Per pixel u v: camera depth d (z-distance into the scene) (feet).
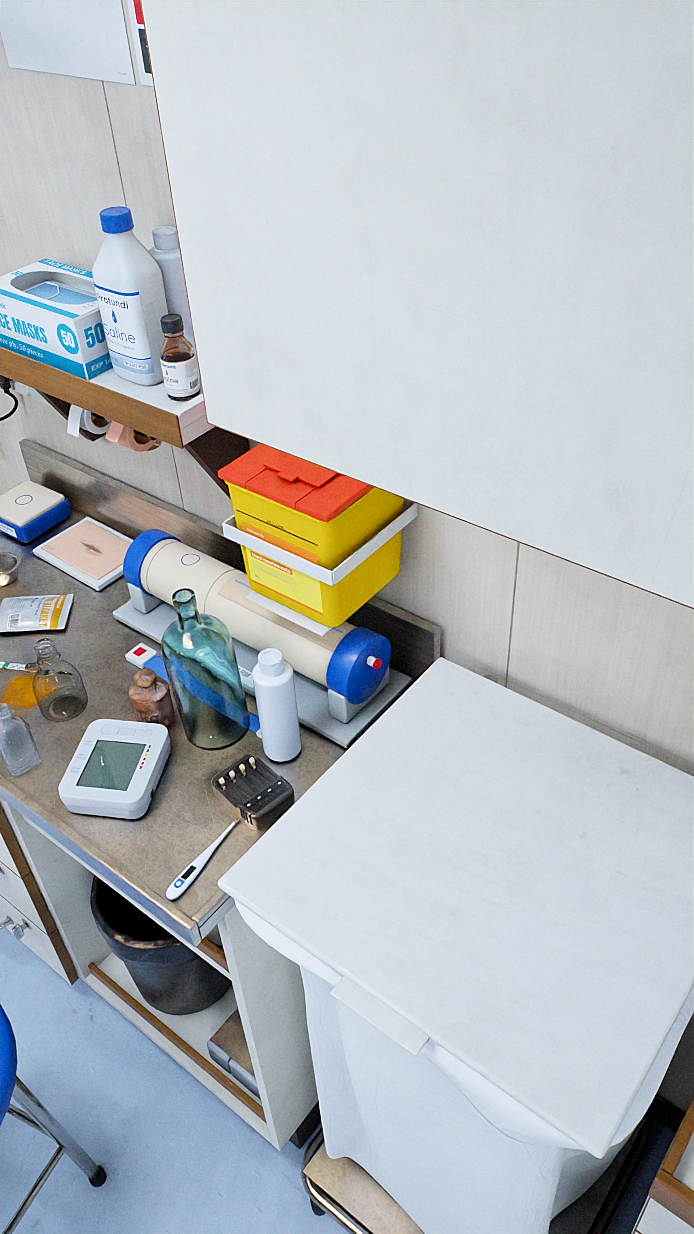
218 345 2.233
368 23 1.560
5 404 5.594
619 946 3.001
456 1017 2.851
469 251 1.673
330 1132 4.580
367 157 1.700
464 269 1.700
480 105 1.516
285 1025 4.447
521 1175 3.319
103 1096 5.563
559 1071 2.716
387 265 1.801
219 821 3.814
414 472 2.055
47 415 5.356
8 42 3.894
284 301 2.021
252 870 3.281
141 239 4.049
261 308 2.076
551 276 1.601
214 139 1.899
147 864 3.673
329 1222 5.013
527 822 3.380
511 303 1.677
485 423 1.860
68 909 5.394
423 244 1.725
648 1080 2.745
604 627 3.597
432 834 3.360
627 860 3.241
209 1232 5.004
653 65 1.328
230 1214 5.063
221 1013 5.577
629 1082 2.684
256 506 3.636
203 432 3.785
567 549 1.903
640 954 2.978
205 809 3.863
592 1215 4.804
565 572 3.570
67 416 4.817
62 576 5.103
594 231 1.511
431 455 1.996
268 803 3.762
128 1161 5.287
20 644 4.695
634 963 2.956
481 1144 3.369
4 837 4.848
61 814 3.878
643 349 1.568
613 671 3.691
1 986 6.121
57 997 6.046
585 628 3.661
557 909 3.111
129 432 4.312
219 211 1.998
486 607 3.946
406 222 1.723
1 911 5.931
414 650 4.280
